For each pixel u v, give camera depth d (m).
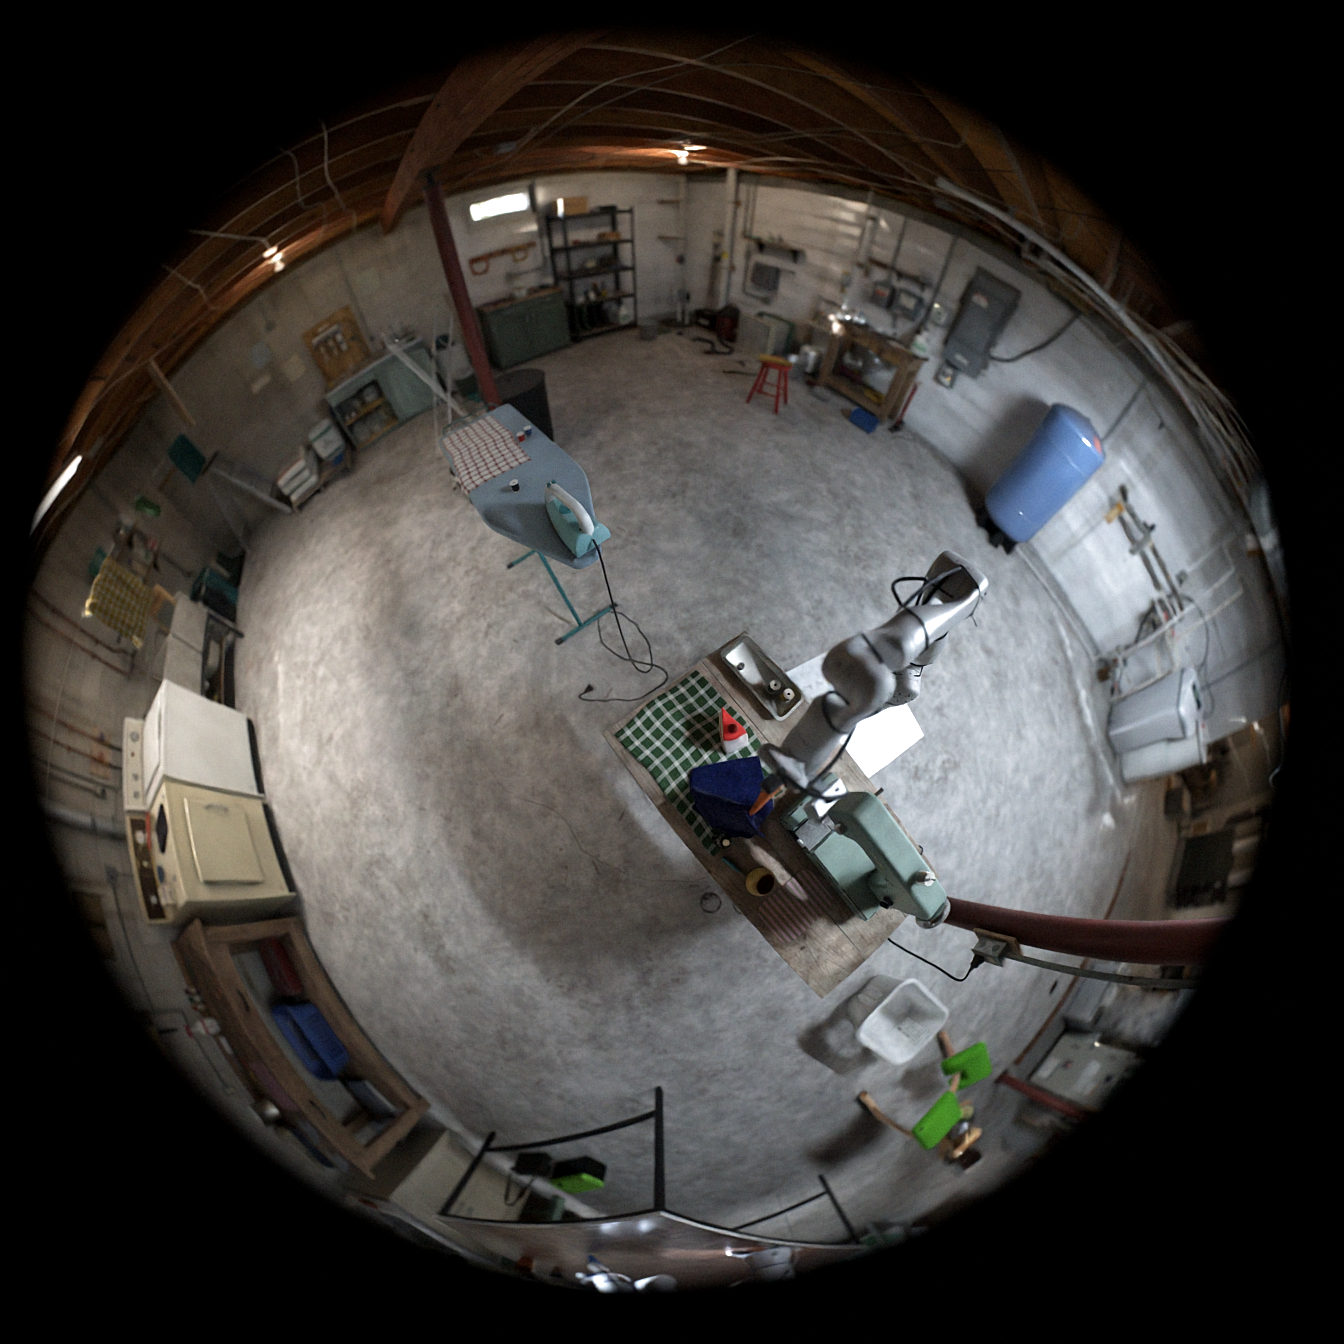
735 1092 0.903
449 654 1.820
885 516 2.217
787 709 0.935
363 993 1.017
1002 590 2.011
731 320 3.072
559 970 1.231
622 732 0.923
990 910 0.527
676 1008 1.157
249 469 1.901
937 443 2.609
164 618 1.018
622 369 3.005
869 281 1.841
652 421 2.579
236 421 1.433
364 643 1.852
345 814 1.454
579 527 0.912
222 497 1.814
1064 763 1.471
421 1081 0.787
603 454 2.409
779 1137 0.683
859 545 2.098
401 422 2.805
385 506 2.323
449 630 1.875
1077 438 0.967
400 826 1.460
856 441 2.576
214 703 1.224
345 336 1.778
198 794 0.800
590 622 1.858
